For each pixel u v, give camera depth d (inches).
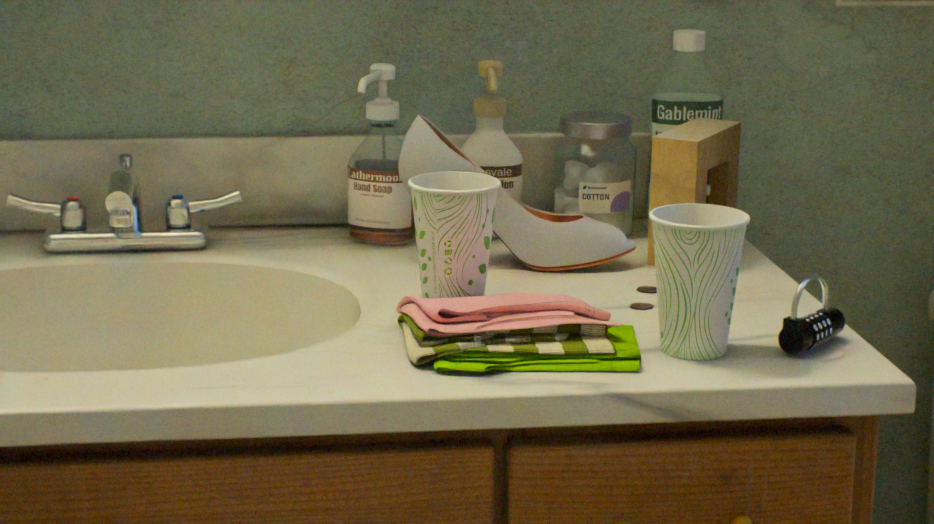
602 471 52.80
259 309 65.58
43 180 69.18
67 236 66.06
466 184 60.29
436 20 70.59
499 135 68.58
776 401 52.57
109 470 50.75
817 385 52.71
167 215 66.97
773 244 74.94
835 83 73.53
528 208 66.44
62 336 65.44
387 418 51.03
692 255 53.45
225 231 69.90
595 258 64.38
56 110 69.43
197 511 51.42
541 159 71.72
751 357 54.99
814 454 53.62
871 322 76.46
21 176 69.02
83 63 69.12
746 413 52.54
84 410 49.80
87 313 65.66
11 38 68.50
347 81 70.72
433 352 53.33
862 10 72.90
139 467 50.85
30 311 65.02
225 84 70.08
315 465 51.57
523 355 53.83
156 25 69.14
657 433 53.63
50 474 50.54
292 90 70.50
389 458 51.83
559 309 56.23
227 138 69.86
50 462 50.58
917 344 77.02
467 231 58.00
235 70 70.00
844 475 53.93
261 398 50.69
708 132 65.49
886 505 78.77
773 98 73.33
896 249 75.77
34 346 65.06
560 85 71.95
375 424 51.02
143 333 66.00
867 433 54.60
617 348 54.57
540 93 71.92
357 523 52.20
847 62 73.38
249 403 50.45
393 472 51.96
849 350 55.82
